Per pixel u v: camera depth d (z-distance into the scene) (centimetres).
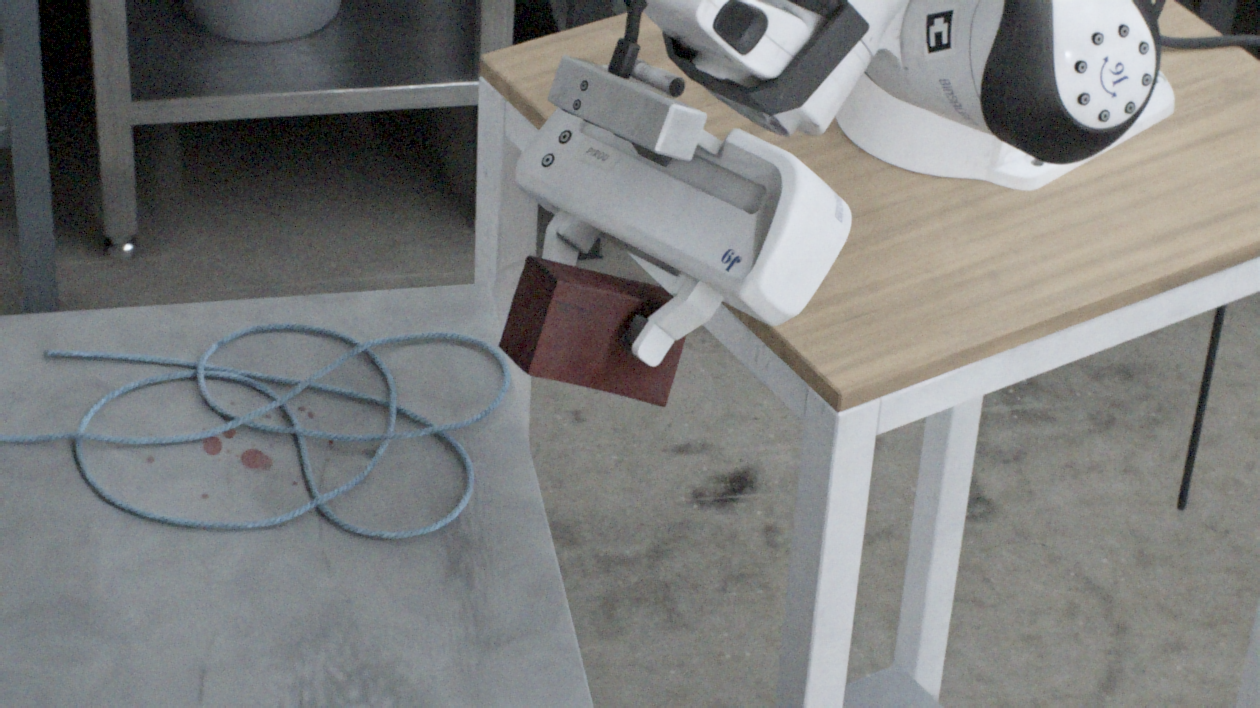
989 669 297.0
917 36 162.1
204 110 331.8
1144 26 157.8
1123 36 156.5
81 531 166.5
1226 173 200.6
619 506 313.0
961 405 251.3
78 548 165.4
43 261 327.4
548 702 158.0
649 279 343.4
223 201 351.0
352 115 365.9
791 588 192.6
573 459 318.4
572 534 309.3
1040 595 305.6
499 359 179.3
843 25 156.1
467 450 173.4
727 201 156.0
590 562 306.2
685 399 327.0
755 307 153.0
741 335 188.9
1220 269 194.5
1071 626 302.3
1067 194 197.8
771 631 299.6
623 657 295.8
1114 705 293.9
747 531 311.0
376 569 165.3
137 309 182.0
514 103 205.0
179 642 160.1
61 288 336.8
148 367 177.8
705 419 324.6
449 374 178.6
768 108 157.6
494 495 170.5
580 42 209.1
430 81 335.5
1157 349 337.9
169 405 175.2
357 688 158.1
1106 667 298.0
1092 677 296.8
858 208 195.5
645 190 159.3
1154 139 203.3
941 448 254.1
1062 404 329.5
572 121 164.8
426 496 170.1
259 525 167.2
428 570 165.4
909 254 191.9
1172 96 205.9
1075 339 190.5
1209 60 211.3
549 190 163.5
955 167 198.3
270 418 174.7
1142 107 158.7
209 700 156.9
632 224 158.7
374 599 163.4
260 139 361.0
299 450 172.6
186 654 159.5
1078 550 311.2
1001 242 193.4
